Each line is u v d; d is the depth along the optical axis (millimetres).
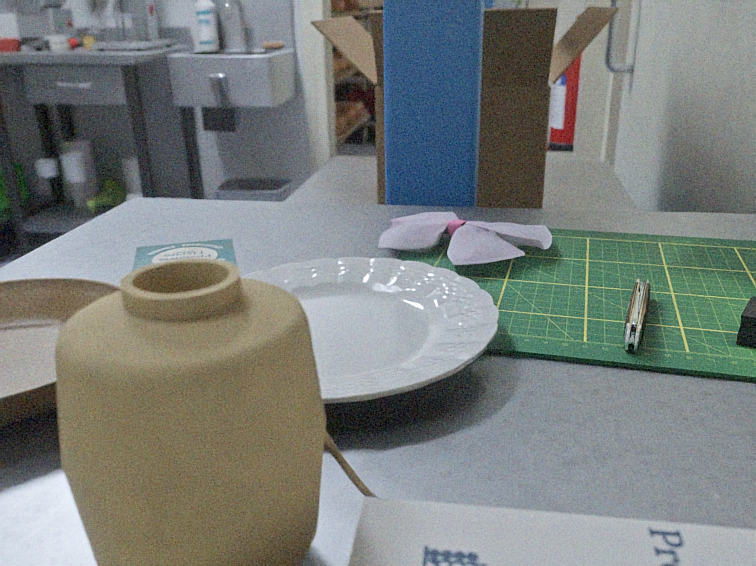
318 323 390
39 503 263
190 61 2868
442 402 323
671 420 307
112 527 185
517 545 200
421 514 212
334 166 1453
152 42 2918
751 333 362
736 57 899
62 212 3245
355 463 282
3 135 2944
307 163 3342
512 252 473
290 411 190
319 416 206
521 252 473
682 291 435
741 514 251
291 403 190
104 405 173
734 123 893
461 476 273
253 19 3125
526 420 309
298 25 3117
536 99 962
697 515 251
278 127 3300
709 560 194
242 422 178
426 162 692
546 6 3539
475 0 632
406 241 499
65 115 3355
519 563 194
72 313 401
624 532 204
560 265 481
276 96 2926
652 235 538
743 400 322
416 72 662
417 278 425
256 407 180
